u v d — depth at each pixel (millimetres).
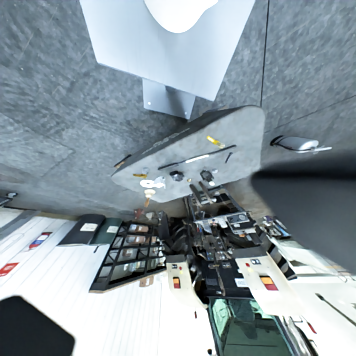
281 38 606
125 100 777
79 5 472
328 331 4281
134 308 2647
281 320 1619
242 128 368
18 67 601
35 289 1724
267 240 1921
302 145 943
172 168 510
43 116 810
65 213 2438
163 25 191
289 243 5628
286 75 747
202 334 3909
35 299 1679
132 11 179
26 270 1748
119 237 3306
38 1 456
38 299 1700
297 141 986
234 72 707
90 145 1054
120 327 2282
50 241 2123
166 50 218
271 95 842
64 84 676
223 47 222
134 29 194
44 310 1692
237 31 207
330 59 700
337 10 547
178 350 2982
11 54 562
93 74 652
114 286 2178
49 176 1366
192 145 408
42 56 577
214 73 254
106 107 801
